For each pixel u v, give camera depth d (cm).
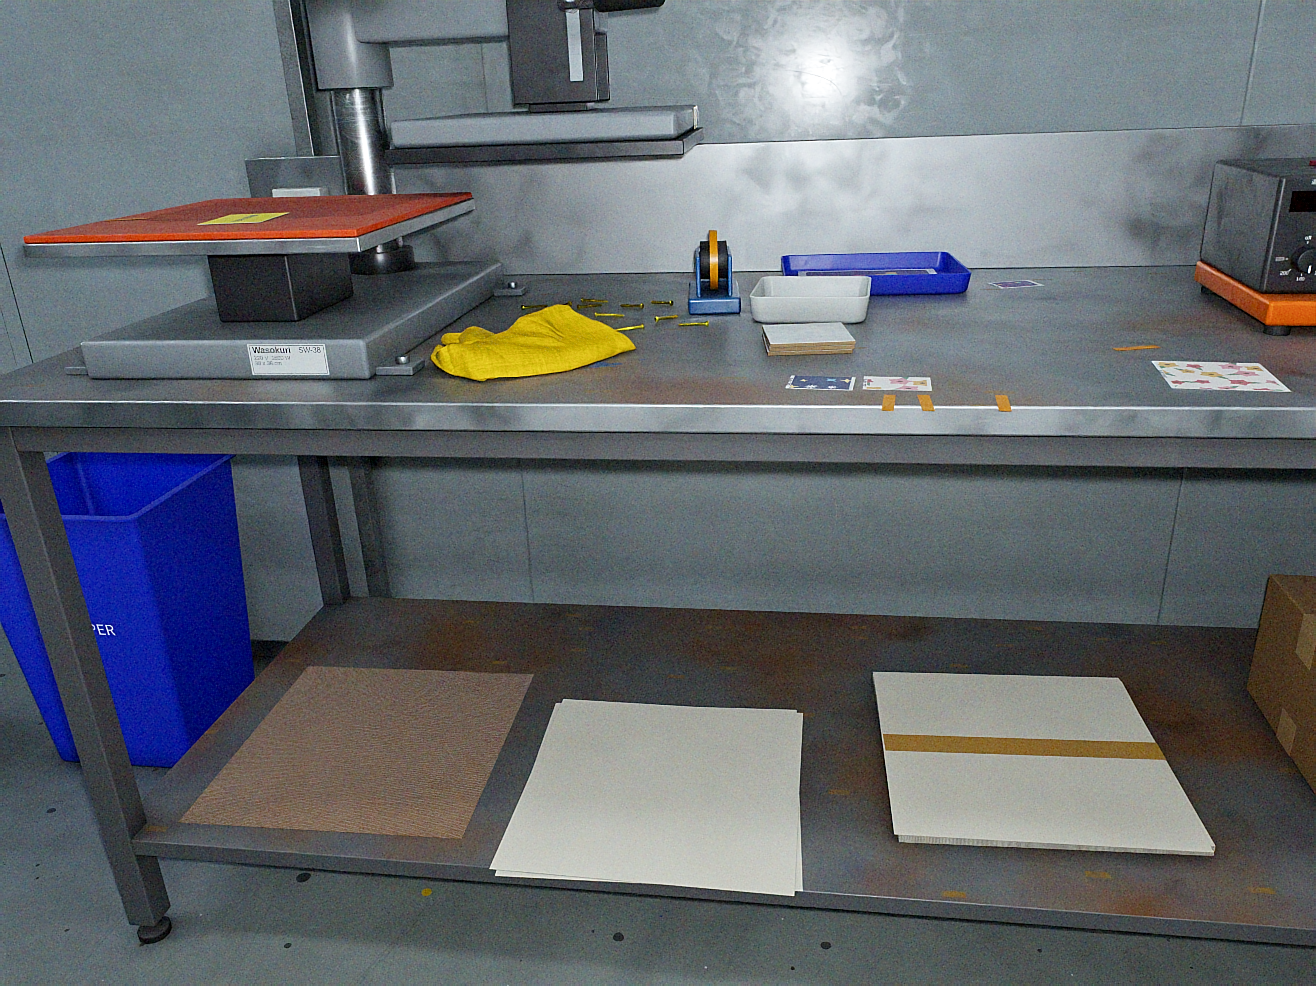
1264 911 115.6
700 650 173.9
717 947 136.5
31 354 192.2
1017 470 178.9
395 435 106.1
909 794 134.5
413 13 134.4
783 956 134.7
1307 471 171.8
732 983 130.9
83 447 112.1
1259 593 181.0
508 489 194.7
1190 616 184.5
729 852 127.6
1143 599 184.6
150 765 178.2
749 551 192.3
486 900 146.1
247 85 167.4
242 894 149.0
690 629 180.7
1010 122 158.2
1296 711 139.6
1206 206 150.7
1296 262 111.0
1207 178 149.2
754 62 160.2
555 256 167.5
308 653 178.0
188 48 166.5
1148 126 155.6
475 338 118.8
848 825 131.6
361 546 197.5
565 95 135.2
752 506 188.7
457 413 100.9
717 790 139.0
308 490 186.1
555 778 142.7
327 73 138.2
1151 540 180.2
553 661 172.4
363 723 157.3
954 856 125.7
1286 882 119.6
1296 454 93.6
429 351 121.2
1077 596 186.2
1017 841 125.5
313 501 186.9
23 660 171.6
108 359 113.2
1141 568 182.4
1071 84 155.0
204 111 170.0
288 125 168.9
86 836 162.3
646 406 97.7
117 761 131.4
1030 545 183.8
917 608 191.7
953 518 184.0
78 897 149.8
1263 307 112.5
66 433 111.8
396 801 139.6
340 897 147.7
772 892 121.1
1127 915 115.9
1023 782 135.9
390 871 129.7
